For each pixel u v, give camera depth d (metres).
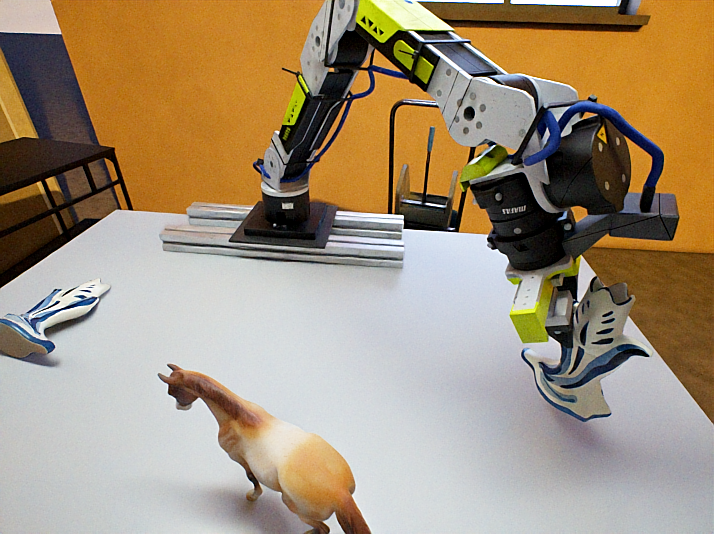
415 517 0.366
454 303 0.646
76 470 0.396
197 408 0.462
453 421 0.455
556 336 0.380
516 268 0.371
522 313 0.312
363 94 0.542
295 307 0.627
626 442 0.438
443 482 0.395
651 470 0.411
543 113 0.267
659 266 2.354
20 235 2.218
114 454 0.411
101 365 0.514
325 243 0.715
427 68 0.343
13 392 0.474
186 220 0.880
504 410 0.470
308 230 0.725
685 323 1.906
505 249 0.359
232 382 0.496
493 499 0.382
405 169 1.600
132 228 0.841
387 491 0.386
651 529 0.363
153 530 0.352
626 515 0.373
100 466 0.400
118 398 0.471
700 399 1.518
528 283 0.343
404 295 0.661
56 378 0.494
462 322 0.606
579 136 0.275
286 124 0.592
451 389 0.495
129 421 0.445
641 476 0.405
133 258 0.739
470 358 0.541
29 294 0.638
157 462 0.405
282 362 0.526
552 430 0.449
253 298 0.644
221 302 0.633
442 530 0.358
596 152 0.265
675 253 2.494
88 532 0.349
